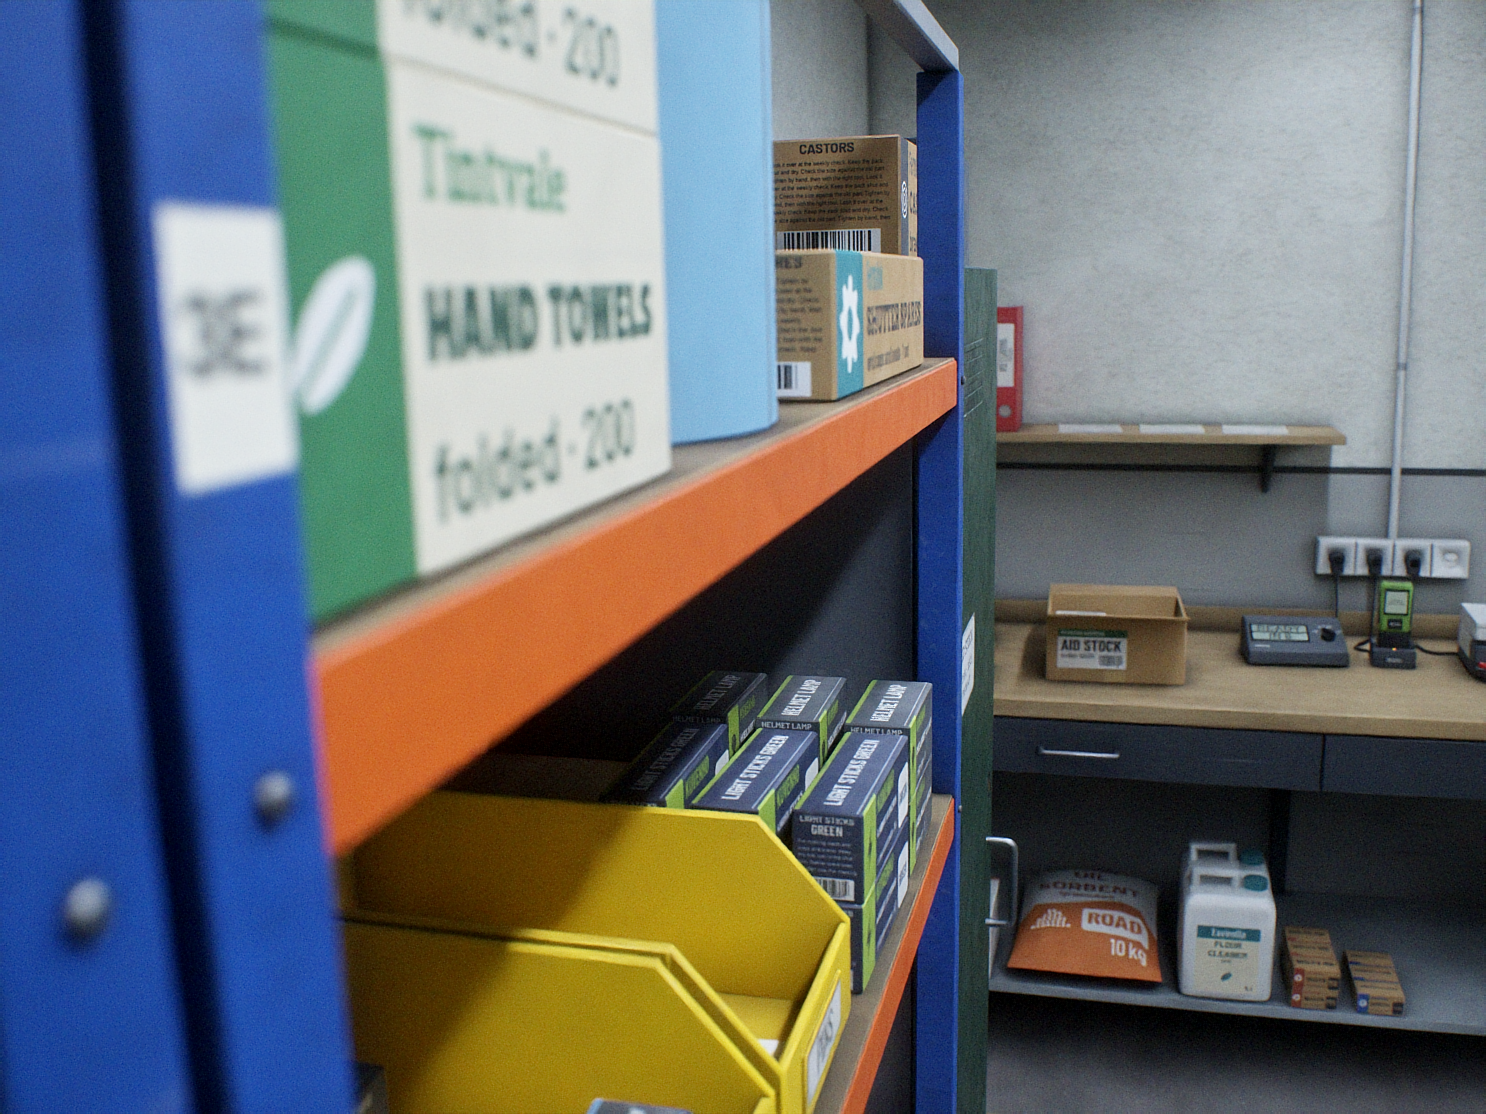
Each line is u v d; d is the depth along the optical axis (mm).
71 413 184
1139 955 3117
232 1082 223
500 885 901
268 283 226
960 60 3461
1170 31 3317
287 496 234
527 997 687
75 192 183
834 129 3150
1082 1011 3429
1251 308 3385
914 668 1285
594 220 400
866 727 1037
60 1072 184
